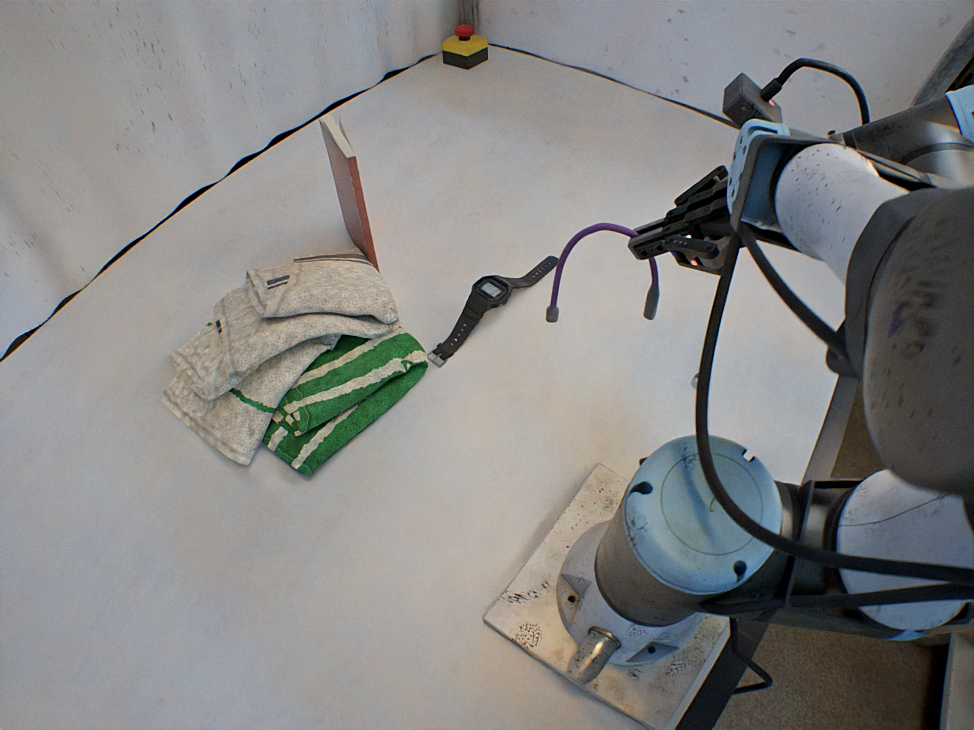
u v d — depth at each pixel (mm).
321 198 790
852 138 317
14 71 497
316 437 533
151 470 531
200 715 387
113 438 553
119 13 554
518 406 574
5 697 387
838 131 778
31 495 506
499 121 907
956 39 566
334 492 520
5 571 453
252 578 467
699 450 260
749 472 286
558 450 543
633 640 367
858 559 190
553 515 504
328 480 528
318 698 404
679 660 404
